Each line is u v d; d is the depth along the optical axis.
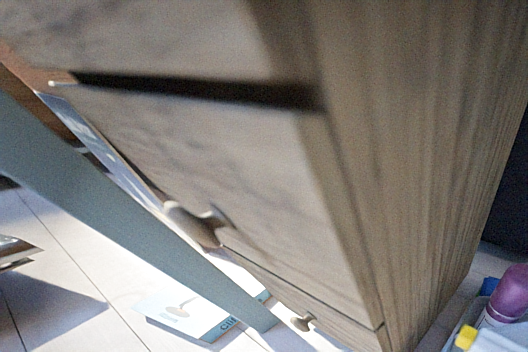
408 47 0.067
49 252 0.538
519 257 0.606
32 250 0.366
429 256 0.184
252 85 0.067
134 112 0.095
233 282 0.301
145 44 0.057
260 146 0.064
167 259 0.231
